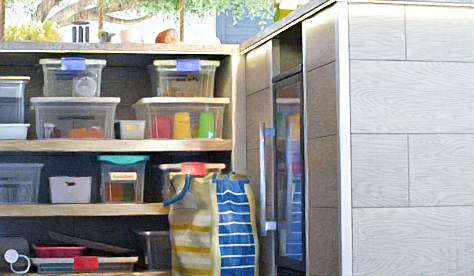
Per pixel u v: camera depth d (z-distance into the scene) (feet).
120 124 13.845
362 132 10.220
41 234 15.056
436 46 10.432
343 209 10.133
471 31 10.521
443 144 10.393
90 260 13.600
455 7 10.498
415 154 10.325
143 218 15.380
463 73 10.477
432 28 10.433
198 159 15.597
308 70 11.225
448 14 10.478
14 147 13.439
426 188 10.332
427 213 10.321
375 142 10.242
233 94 14.069
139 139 13.904
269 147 12.864
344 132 10.175
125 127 13.845
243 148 14.060
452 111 10.431
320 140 10.808
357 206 10.170
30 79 15.136
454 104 10.439
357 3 10.279
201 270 12.736
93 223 15.223
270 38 12.778
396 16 10.358
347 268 10.112
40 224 15.061
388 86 10.301
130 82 15.442
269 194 12.864
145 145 13.798
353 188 10.171
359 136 10.210
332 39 10.404
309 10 10.825
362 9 10.287
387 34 10.328
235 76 14.087
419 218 10.300
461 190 10.410
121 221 15.310
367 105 10.245
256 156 13.522
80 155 15.240
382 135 10.260
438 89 10.411
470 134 10.462
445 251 10.341
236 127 14.054
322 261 10.731
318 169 10.876
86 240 13.710
